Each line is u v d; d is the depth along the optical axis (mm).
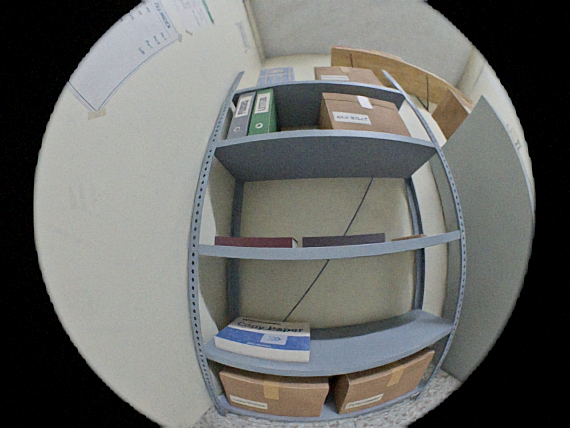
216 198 599
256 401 223
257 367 269
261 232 706
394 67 681
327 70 613
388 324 423
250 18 609
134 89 157
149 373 99
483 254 235
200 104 433
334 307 565
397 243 324
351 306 554
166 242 324
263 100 552
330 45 1088
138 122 207
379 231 631
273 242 412
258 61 1085
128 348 98
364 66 777
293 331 433
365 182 707
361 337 387
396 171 602
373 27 648
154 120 255
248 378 279
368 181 706
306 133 452
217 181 607
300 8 604
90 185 114
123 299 154
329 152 523
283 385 255
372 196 682
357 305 551
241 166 620
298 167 632
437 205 605
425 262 540
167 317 260
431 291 482
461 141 350
